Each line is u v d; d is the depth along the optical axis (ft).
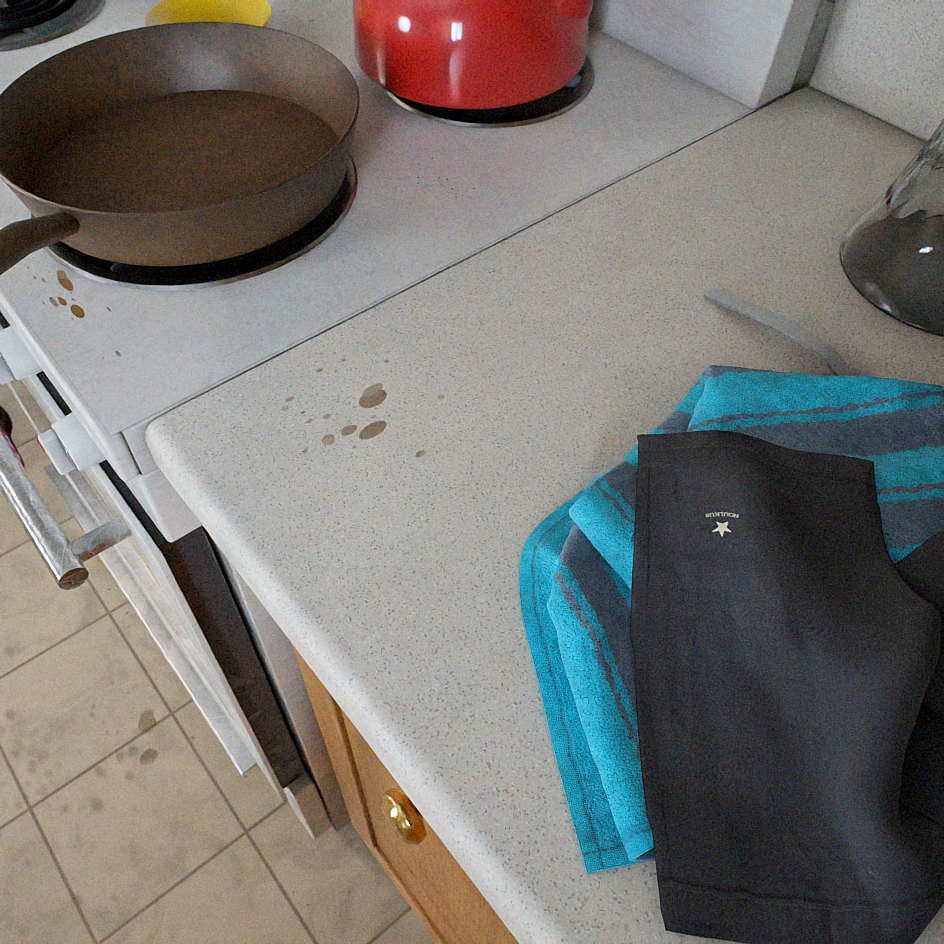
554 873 1.093
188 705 4.352
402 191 2.026
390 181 2.051
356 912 3.765
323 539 1.409
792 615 1.203
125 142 2.047
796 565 1.247
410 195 2.016
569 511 1.358
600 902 1.072
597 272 1.843
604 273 1.841
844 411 1.545
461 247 1.894
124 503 1.936
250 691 2.599
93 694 4.386
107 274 1.812
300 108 2.151
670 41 2.378
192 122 2.106
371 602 1.336
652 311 1.766
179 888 3.820
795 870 1.088
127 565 3.689
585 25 2.213
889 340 1.716
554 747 1.188
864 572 1.284
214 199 1.906
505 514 1.443
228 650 2.365
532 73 2.139
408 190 2.028
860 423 1.538
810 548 1.282
